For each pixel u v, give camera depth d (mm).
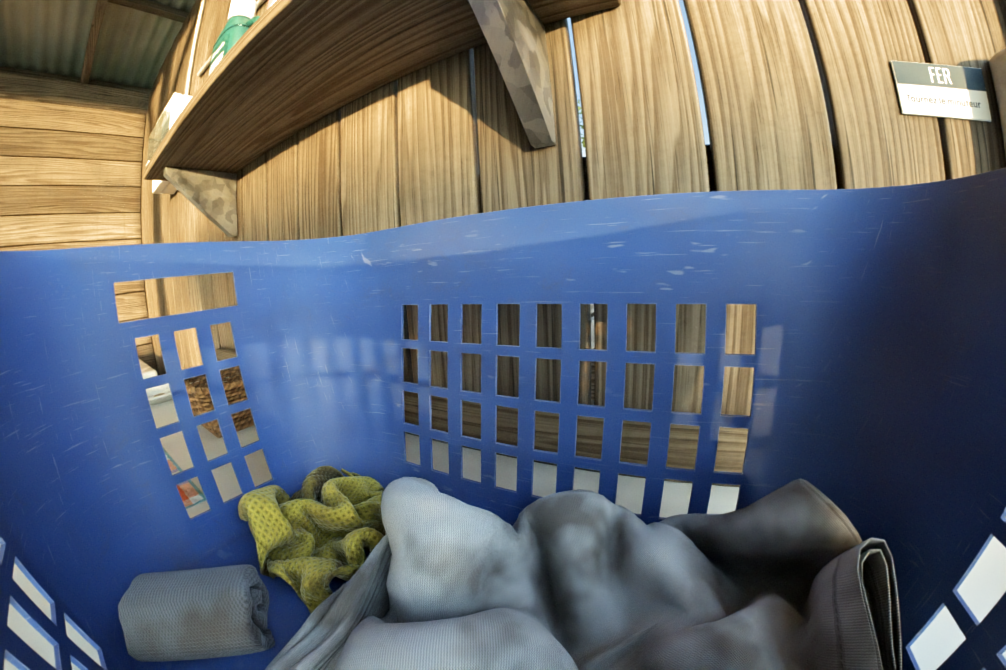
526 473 270
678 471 217
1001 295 72
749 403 291
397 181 451
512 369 405
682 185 294
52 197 870
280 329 320
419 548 151
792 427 181
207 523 219
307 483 275
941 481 90
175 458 361
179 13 955
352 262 356
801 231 181
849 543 105
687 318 310
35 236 821
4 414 92
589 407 248
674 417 220
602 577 161
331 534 252
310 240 349
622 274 238
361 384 347
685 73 272
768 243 191
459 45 355
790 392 184
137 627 97
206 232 791
